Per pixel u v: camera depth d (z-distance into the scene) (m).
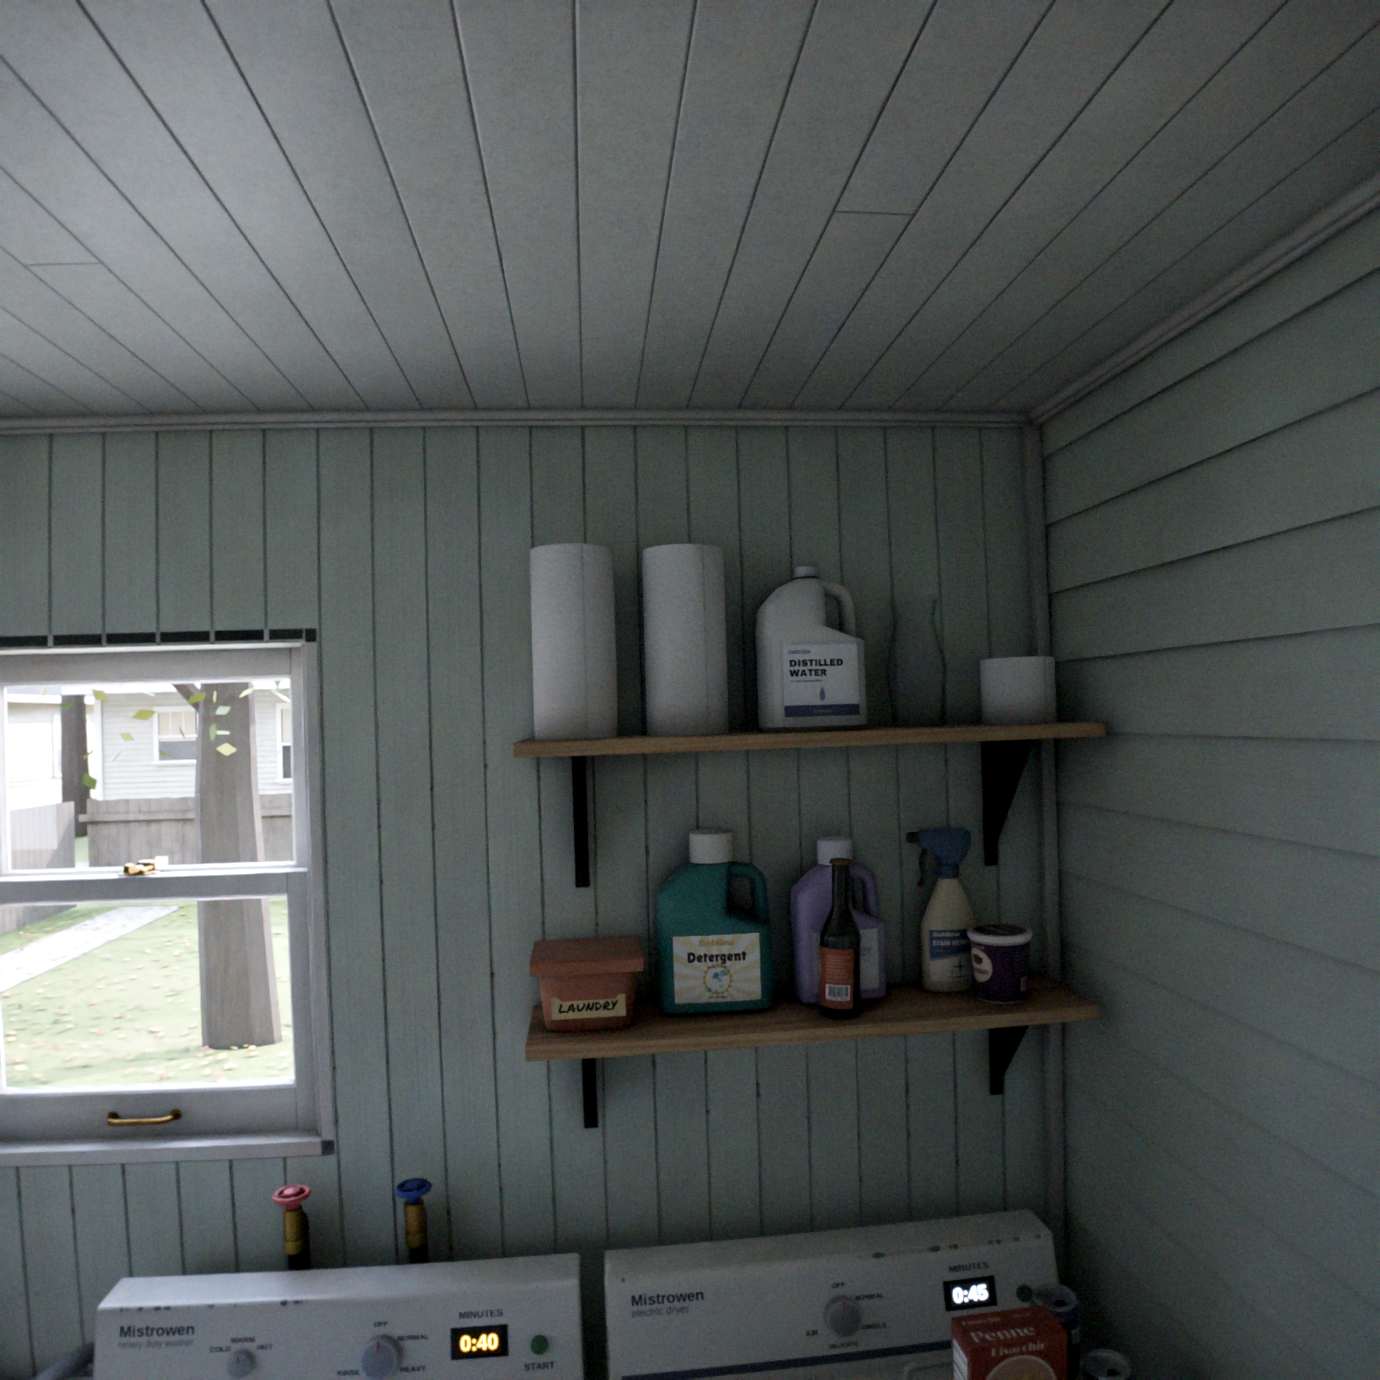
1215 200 0.932
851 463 1.616
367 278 1.060
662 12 0.661
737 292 1.135
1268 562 1.089
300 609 1.512
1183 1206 1.266
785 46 0.702
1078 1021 1.564
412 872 1.521
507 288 1.102
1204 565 1.209
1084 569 1.504
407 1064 1.512
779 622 1.435
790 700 1.429
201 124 0.761
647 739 1.328
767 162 0.859
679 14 0.664
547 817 1.546
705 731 1.440
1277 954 1.088
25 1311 1.434
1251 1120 1.134
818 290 1.136
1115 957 1.437
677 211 0.943
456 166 0.847
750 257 1.046
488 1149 1.522
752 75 0.735
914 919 1.608
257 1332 1.297
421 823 1.524
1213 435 1.173
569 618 1.403
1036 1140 1.622
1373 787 0.941
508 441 1.555
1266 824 1.098
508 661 1.546
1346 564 0.968
